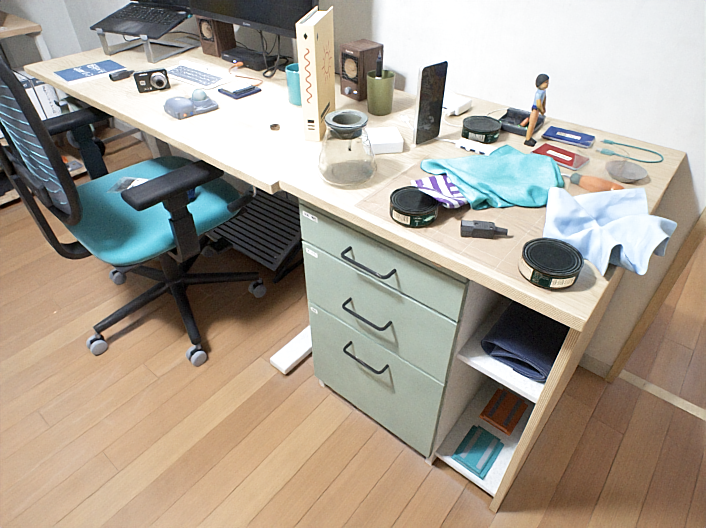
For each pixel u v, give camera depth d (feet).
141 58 5.173
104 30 5.070
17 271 5.991
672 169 3.051
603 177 2.976
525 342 2.910
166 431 4.258
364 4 4.307
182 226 3.900
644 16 3.021
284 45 5.229
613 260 2.230
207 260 6.143
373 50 3.948
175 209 3.751
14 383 4.669
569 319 2.081
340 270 3.268
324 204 2.817
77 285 5.781
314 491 3.838
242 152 3.412
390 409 3.819
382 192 2.845
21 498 3.806
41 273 5.959
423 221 2.522
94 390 4.601
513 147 3.307
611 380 4.611
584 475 3.928
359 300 3.304
